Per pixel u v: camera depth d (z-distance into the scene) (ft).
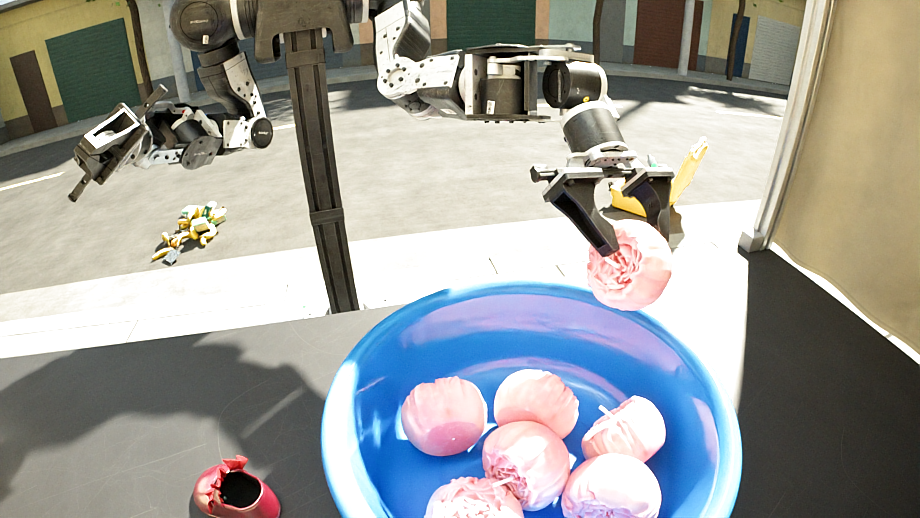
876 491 0.997
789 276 2.198
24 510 0.943
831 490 1.047
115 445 1.251
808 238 2.198
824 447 1.198
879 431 1.199
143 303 5.835
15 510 0.933
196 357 1.709
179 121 1.721
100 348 1.705
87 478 1.107
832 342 1.676
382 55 1.732
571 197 1.173
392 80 1.662
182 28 1.551
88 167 1.041
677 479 1.078
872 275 1.768
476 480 1.100
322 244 2.511
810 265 2.226
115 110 1.136
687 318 1.919
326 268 2.569
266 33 1.690
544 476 1.023
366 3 1.807
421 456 1.341
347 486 0.867
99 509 1.019
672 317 1.932
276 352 1.766
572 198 1.174
